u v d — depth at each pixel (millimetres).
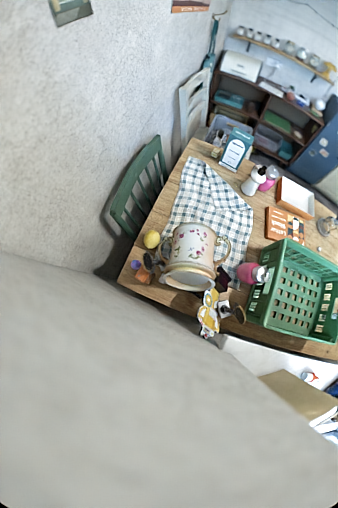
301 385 251
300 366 351
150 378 144
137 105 492
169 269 498
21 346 89
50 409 55
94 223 623
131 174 589
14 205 263
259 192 732
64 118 274
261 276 519
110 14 143
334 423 204
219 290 564
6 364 63
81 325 193
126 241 1082
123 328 263
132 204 915
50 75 174
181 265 465
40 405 53
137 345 218
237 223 694
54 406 59
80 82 244
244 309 620
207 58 707
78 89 254
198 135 1150
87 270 715
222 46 850
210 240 528
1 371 55
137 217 1092
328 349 567
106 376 116
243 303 625
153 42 320
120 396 98
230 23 607
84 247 620
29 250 350
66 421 53
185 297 629
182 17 297
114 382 113
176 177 736
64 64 179
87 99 296
